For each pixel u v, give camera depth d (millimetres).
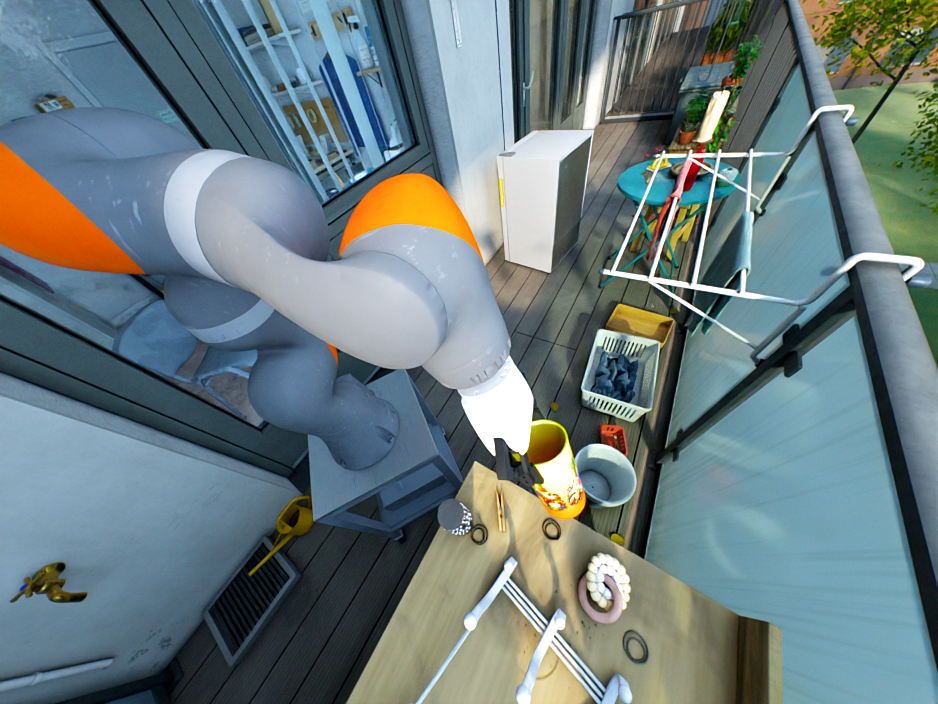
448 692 434
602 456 1197
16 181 234
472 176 1975
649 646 423
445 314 208
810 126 894
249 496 1280
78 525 840
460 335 242
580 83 3797
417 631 485
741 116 2395
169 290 402
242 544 1324
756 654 372
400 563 1255
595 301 2006
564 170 1754
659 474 1231
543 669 430
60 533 814
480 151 1965
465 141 1798
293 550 1376
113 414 947
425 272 196
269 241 206
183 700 1114
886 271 478
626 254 2257
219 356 1719
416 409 936
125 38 764
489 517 571
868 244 521
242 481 1230
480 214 2216
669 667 407
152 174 237
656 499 1172
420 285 188
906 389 364
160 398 1040
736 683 387
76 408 830
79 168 240
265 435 1433
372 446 816
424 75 1529
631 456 1338
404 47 1433
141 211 241
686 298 1861
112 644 1005
